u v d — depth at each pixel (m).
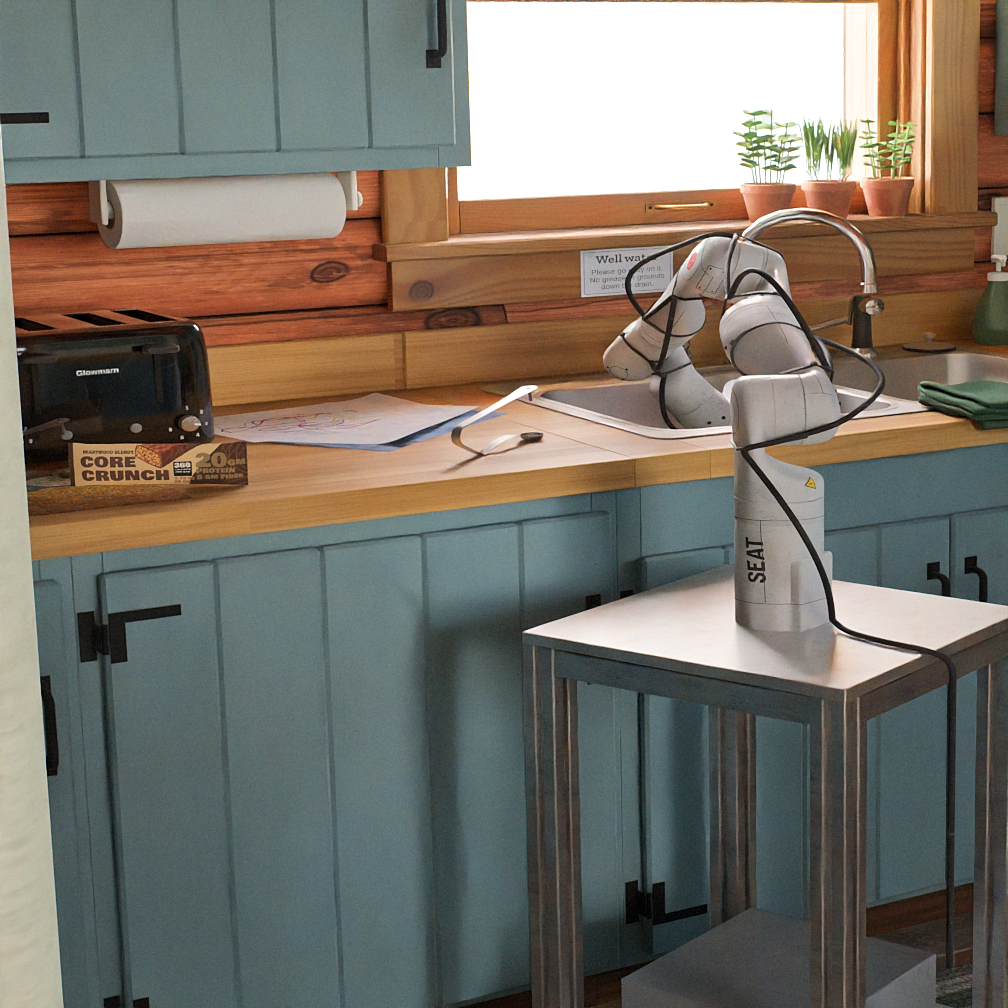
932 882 2.992
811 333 2.386
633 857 2.764
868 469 2.851
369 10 2.695
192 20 2.587
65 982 2.391
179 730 2.410
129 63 2.558
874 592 2.509
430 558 2.531
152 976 2.441
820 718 2.157
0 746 0.276
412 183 3.099
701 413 3.004
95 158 2.577
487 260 3.179
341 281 3.093
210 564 2.400
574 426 2.835
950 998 2.860
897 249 3.542
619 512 2.673
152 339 2.631
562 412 2.930
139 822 2.404
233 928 2.485
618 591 2.690
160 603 2.376
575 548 2.625
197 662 2.408
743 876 2.678
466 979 2.646
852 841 2.176
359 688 2.512
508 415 2.921
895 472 2.874
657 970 2.459
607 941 2.739
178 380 2.654
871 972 2.451
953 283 3.643
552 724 2.350
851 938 2.195
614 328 3.298
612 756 2.699
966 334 3.635
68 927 2.383
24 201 2.852
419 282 3.131
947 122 3.549
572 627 2.367
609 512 2.666
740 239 3.271
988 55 3.603
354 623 2.496
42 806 0.285
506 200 3.255
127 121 2.568
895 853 2.951
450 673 2.568
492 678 2.597
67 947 2.386
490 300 3.192
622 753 2.731
